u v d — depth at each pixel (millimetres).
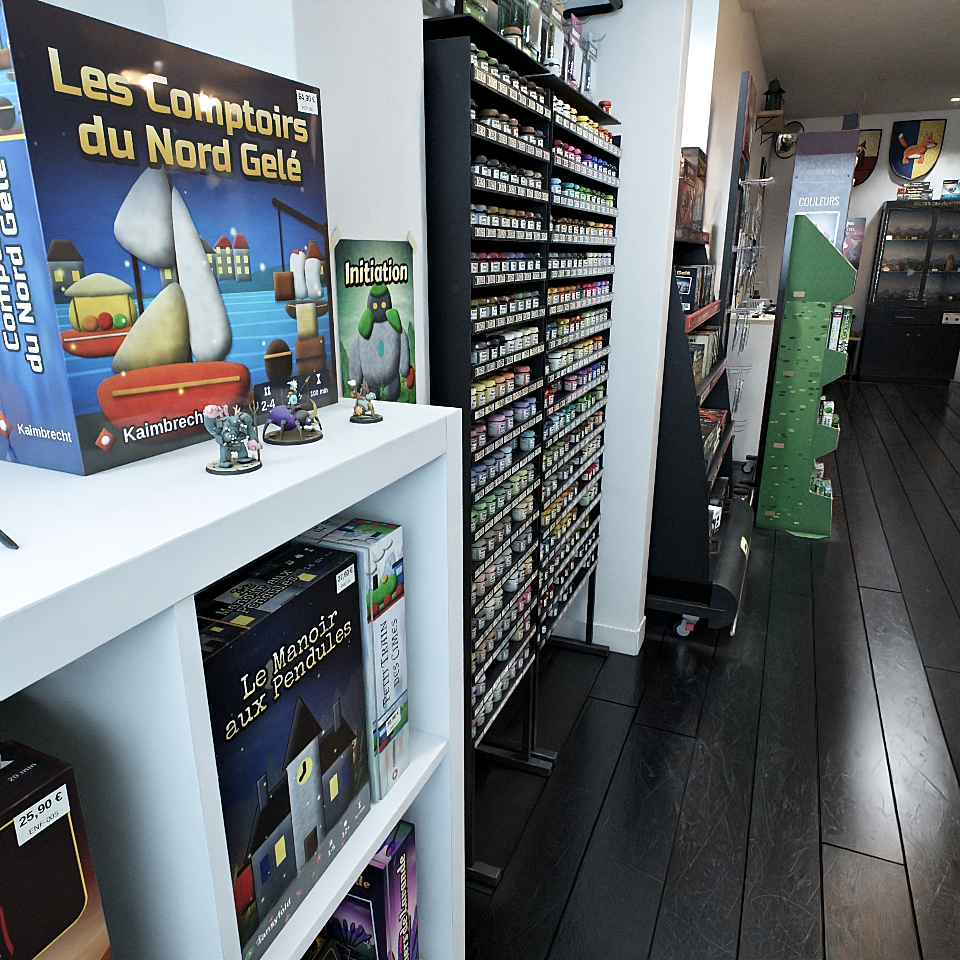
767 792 1802
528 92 1333
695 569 2410
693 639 2515
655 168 1972
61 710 480
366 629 659
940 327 7195
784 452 3399
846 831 1680
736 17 3496
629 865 1586
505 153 1374
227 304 602
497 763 1903
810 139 3316
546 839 1655
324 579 583
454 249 1164
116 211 500
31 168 445
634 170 1994
